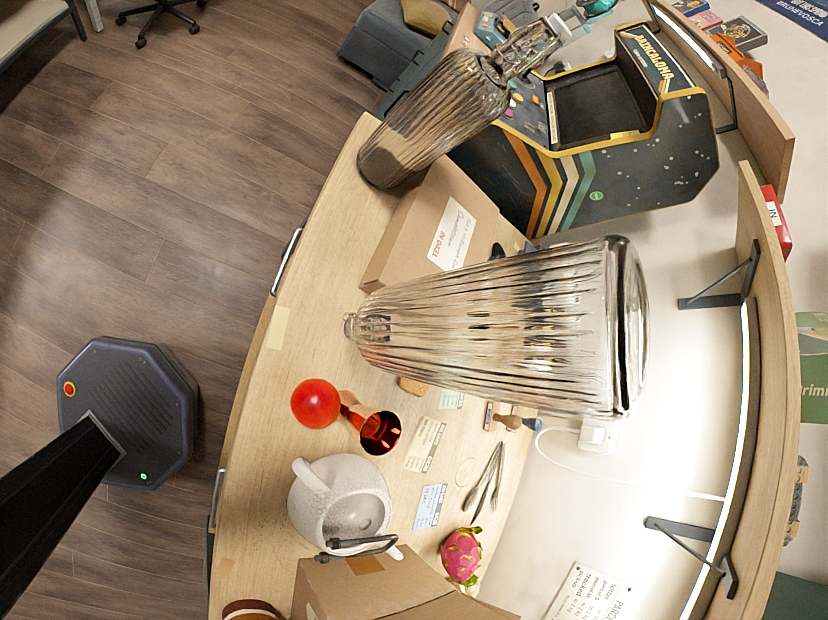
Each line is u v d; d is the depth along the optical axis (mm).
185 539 719
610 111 367
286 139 1143
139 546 584
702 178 283
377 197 386
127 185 752
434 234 356
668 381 373
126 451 533
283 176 1132
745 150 266
